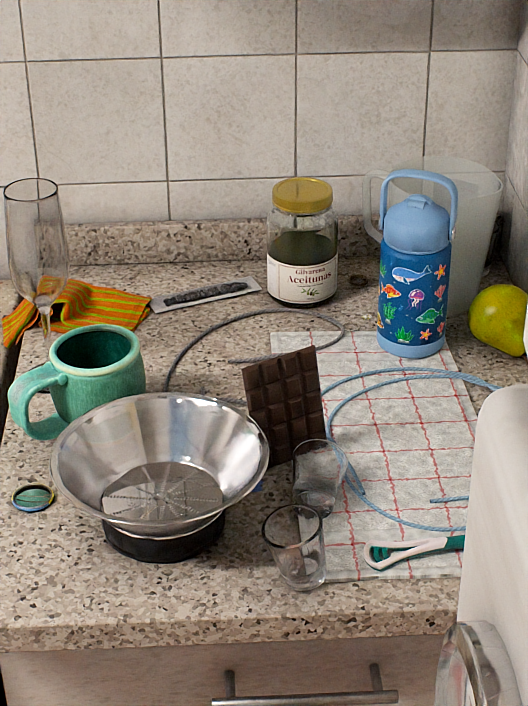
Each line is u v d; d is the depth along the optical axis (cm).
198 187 151.1
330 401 129.0
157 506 111.5
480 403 129.1
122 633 104.2
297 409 117.3
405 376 132.6
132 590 106.7
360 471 119.3
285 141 148.6
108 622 103.6
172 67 143.1
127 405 116.5
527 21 138.7
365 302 146.3
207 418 116.3
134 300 145.4
